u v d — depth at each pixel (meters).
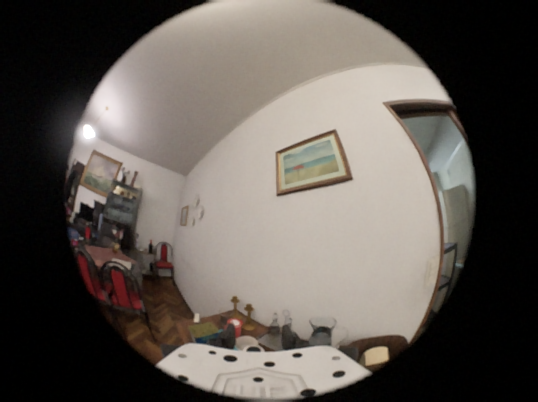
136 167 1.675
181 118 1.167
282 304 0.447
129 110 0.624
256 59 0.614
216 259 0.873
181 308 1.006
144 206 1.812
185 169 2.476
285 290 0.470
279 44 0.456
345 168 0.461
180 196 2.643
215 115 1.239
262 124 1.032
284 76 0.793
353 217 0.403
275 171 0.738
